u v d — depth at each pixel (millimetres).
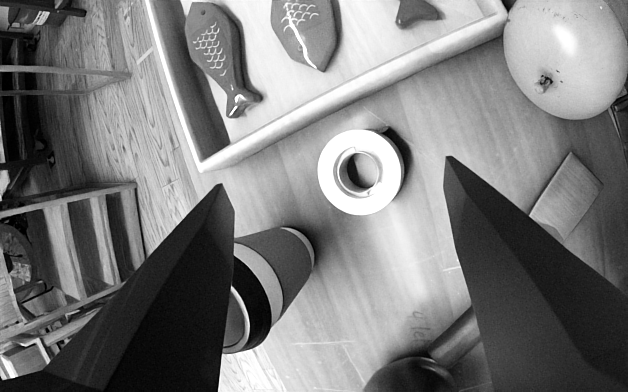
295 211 269
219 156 242
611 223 182
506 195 211
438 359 220
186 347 59
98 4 1598
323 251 265
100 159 1689
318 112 222
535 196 204
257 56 257
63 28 1774
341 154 236
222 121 275
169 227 1534
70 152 1822
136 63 1500
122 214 1571
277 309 189
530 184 204
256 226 284
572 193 183
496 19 165
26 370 771
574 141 188
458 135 219
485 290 62
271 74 255
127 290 55
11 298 868
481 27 170
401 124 232
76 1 1697
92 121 1687
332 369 278
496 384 58
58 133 1871
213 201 77
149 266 60
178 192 1482
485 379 229
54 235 1207
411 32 214
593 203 187
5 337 796
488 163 214
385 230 245
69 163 1841
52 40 1846
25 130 1741
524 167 205
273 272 195
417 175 232
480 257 62
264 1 249
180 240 66
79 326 1070
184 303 61
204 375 64
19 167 1665
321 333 276
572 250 196
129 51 1513
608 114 175
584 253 192
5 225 1942
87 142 1728
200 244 68
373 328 258
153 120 1490
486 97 208
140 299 53
